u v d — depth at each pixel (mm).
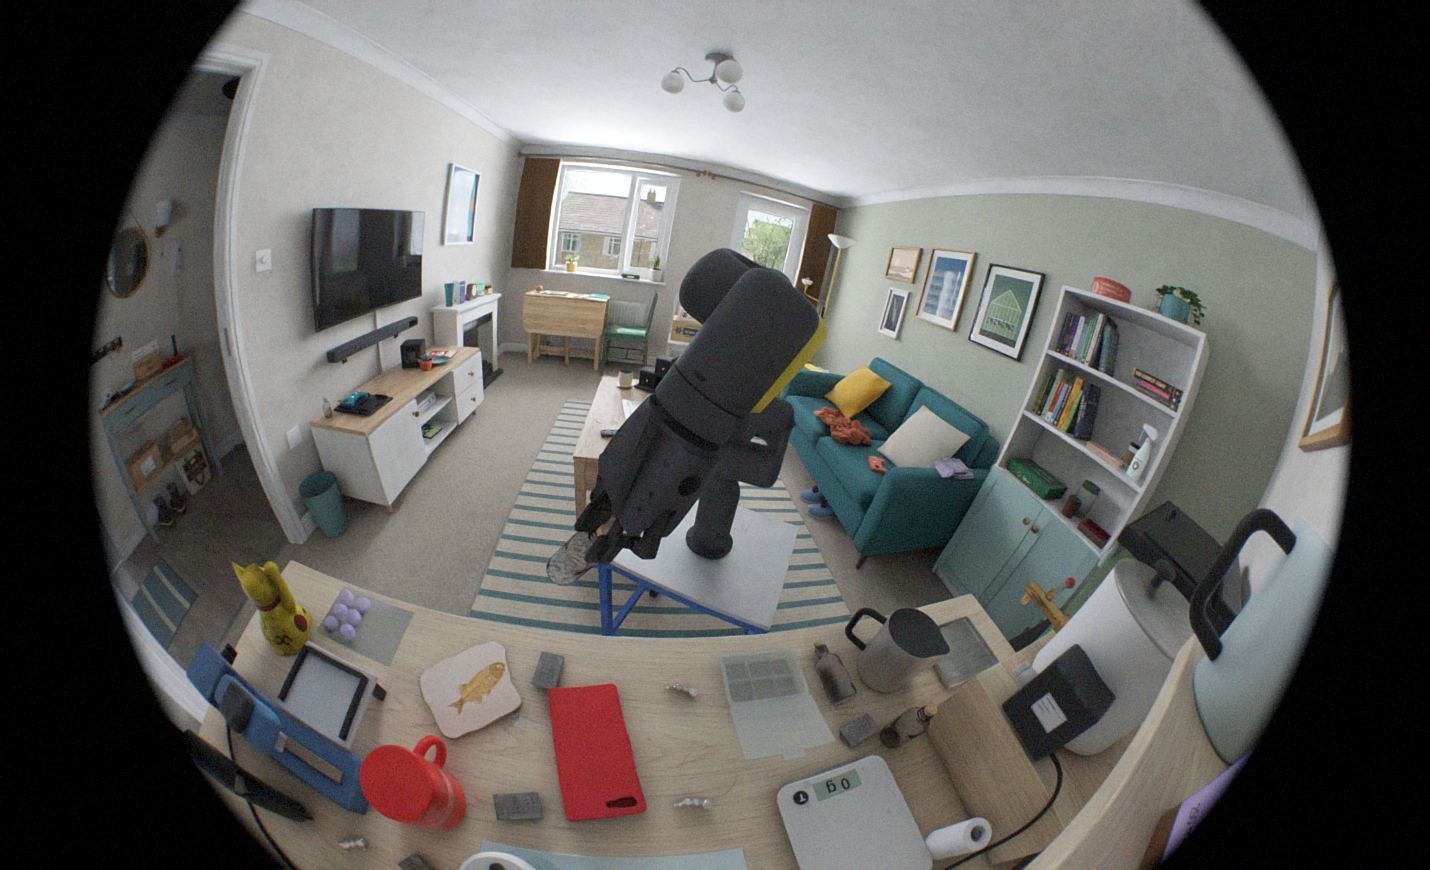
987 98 847
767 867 171
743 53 1096
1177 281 619
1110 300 831
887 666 377
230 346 474
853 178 2612
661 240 3602
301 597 259
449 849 104
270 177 436
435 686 270
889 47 801
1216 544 264
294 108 375
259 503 856
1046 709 186
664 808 230
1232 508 356
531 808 186
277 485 755
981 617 526
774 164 2786
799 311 245
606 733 290
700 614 1300
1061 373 1134
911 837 178
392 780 114
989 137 1132
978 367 1861
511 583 1206
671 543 874
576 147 2840
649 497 278
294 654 184
